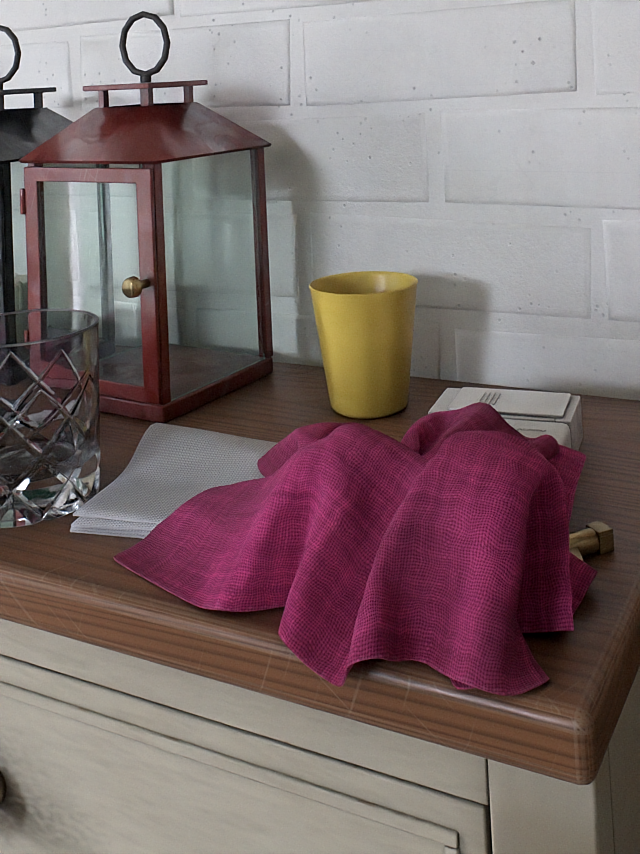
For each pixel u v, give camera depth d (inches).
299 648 15.16
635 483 20.60
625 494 20.11
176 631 16.44
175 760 17.20
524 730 13.71
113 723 17.75
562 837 14.02
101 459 23.36
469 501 15.57
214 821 16.80
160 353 25.57
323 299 25.26
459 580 15.00
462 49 28.36
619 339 26.22
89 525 19.45
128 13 33.94
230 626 16.08
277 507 16.71
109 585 17.50
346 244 29.91
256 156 29.56
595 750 13.45
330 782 15.81
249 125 31.67
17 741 18.89
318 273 30.31
